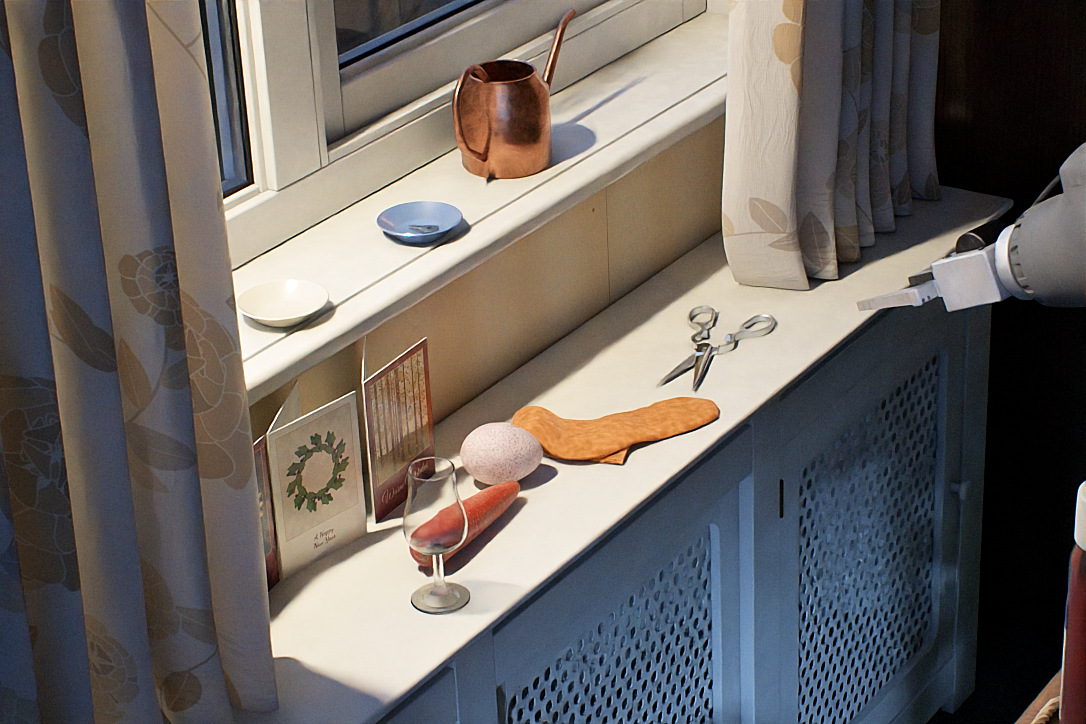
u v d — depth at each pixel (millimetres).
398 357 2217
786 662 2659
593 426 2365
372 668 2022
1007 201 2859
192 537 1861
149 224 1735
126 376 1814
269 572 2136
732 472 2440
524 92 2467
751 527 2509
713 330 2578
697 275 2707
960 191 2892
